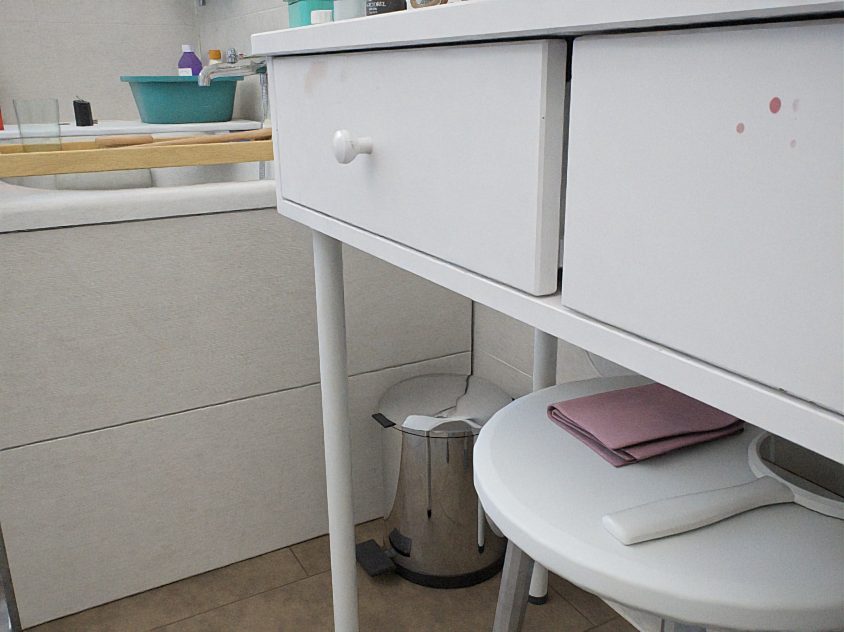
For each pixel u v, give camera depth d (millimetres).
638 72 333
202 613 1079
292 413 1166
